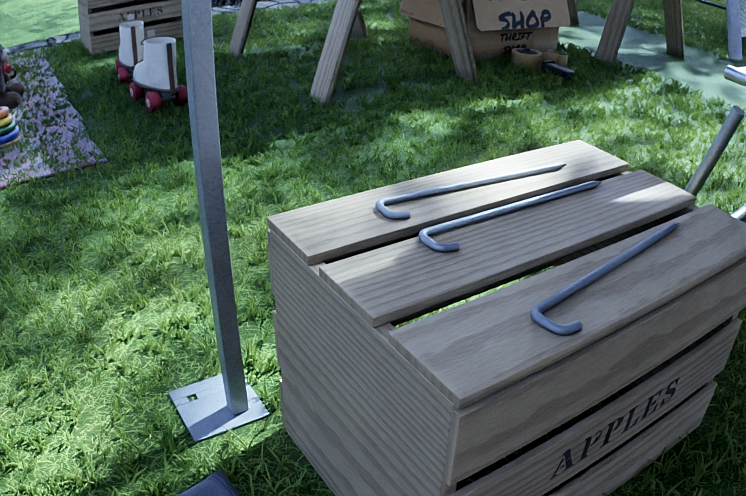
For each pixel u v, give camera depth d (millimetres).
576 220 648
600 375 526
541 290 539
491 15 2179
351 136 1596
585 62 2350
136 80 1841
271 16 2974
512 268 570
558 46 2568
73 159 1491
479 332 490
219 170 640
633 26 3215
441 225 616
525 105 1855
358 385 562
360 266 566
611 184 726
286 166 1430
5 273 1046
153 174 1414
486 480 507
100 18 2382
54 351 876
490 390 443
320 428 676
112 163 1432
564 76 2144
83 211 1261
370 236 611
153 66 1733
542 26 2294
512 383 456
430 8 2286
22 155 1527
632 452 667
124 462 703
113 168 1418
